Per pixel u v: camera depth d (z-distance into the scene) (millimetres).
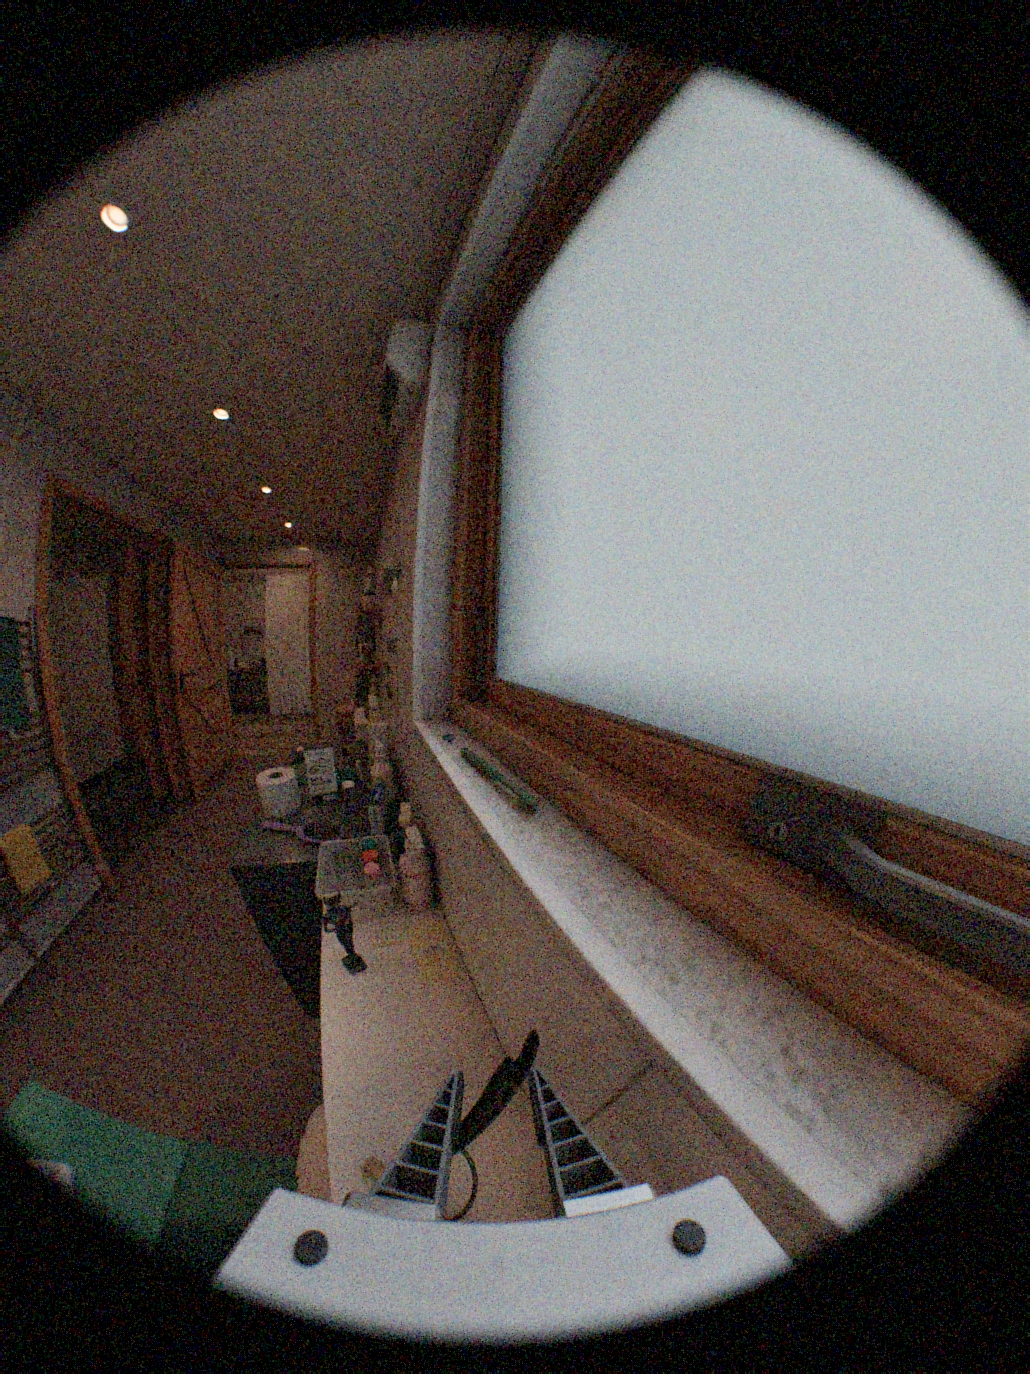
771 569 142
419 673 582
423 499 527
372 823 630
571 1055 121
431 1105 51
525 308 347
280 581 4000
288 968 511
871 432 66
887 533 75
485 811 277
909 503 61
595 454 277
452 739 489
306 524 2218
